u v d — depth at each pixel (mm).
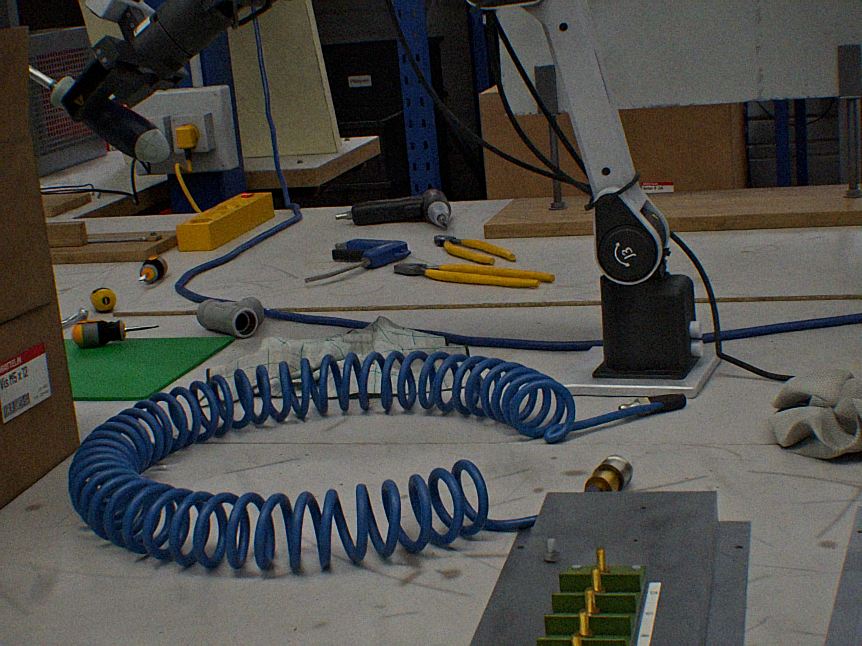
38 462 1393
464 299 1895
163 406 1587
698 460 1288
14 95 1341
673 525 1078
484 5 1431
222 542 1171
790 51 2140
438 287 1971
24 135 1366
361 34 6525
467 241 2188
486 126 4579
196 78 2996
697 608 948
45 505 1328
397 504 1119
